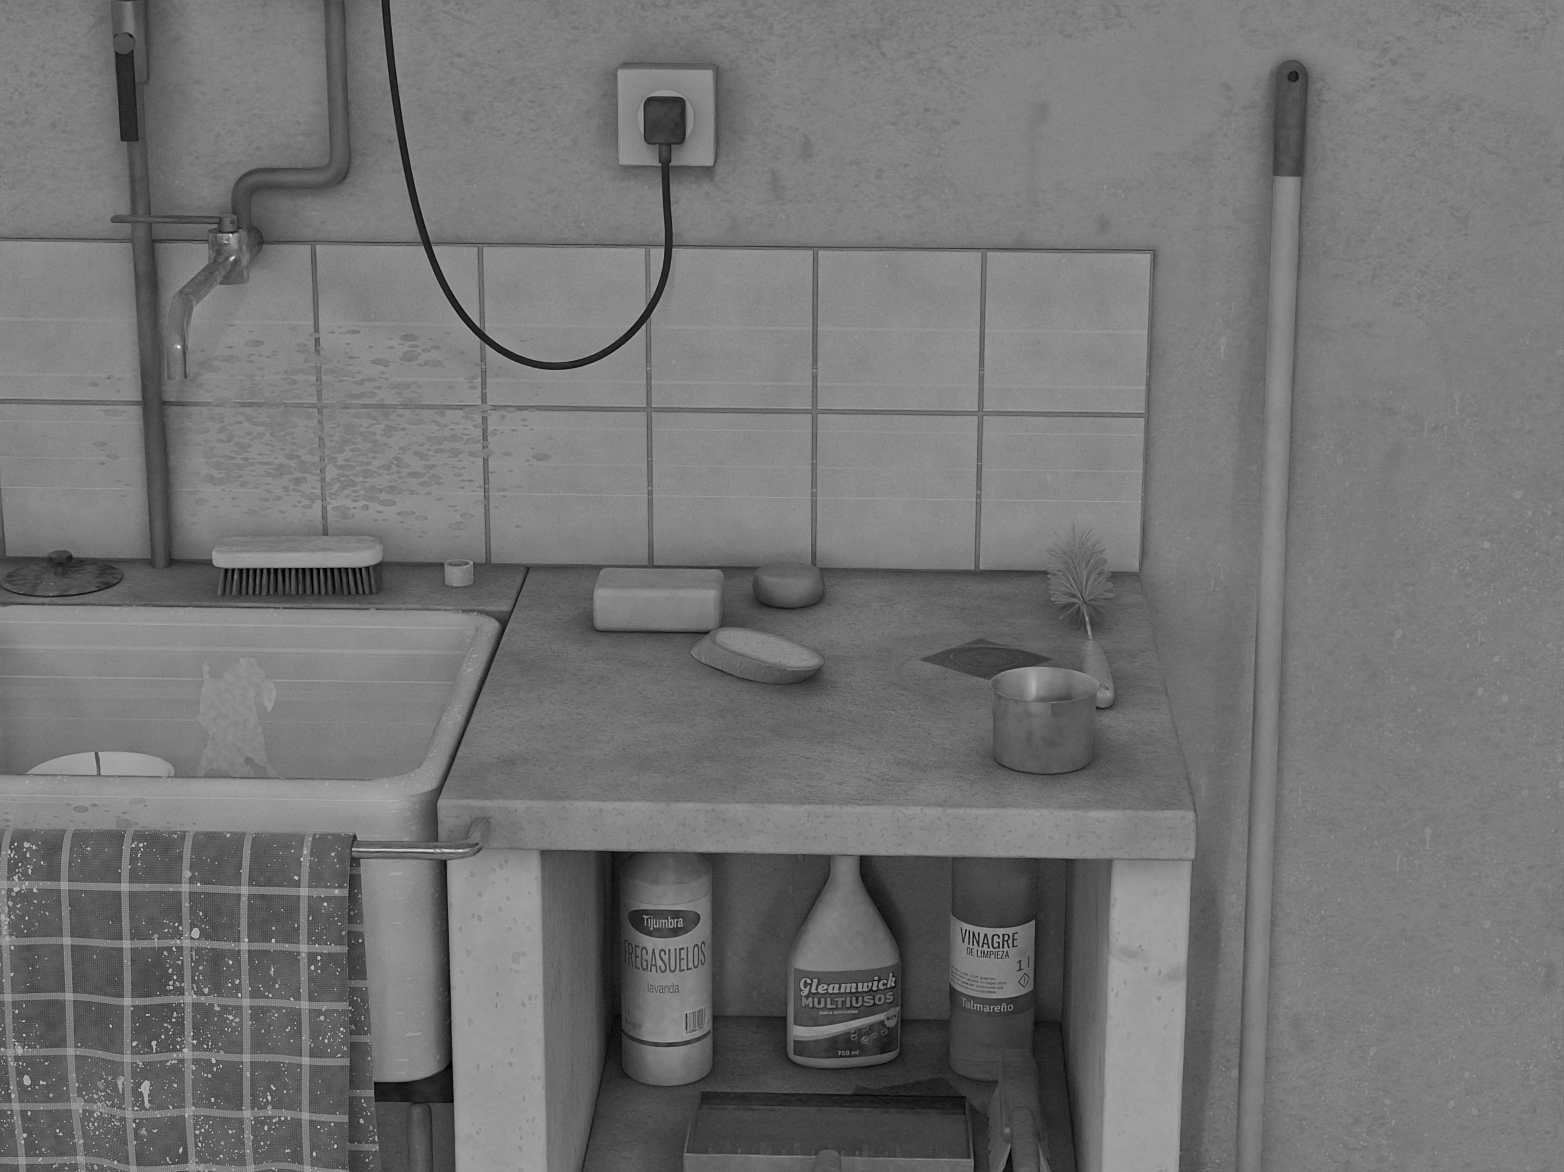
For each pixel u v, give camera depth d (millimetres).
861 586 2878
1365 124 2794
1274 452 2827
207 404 2902
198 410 2900
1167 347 2860
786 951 3048
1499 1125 3074
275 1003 2342
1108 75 2790
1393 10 2765
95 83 2825
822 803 2356
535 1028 2445
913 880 3021
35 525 2940
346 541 2862
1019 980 2903
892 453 2890
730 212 2838
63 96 2830
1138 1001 2419
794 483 2902
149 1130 2370
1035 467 2889
